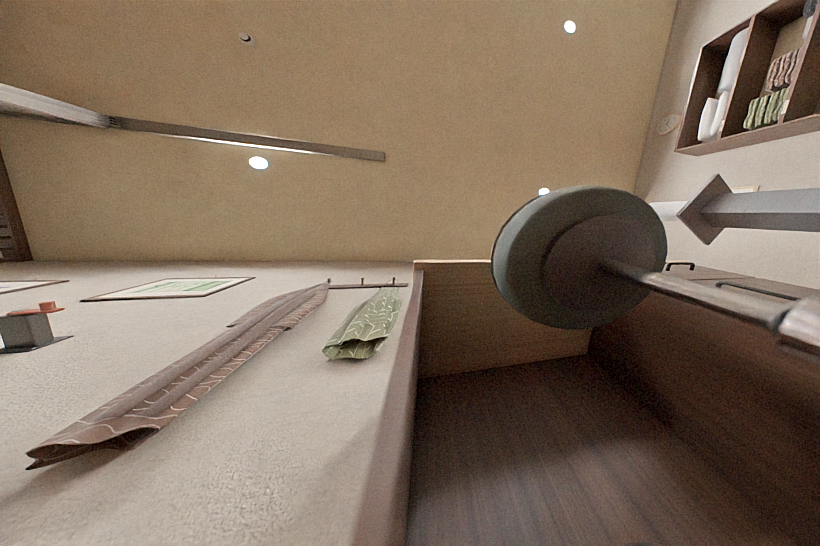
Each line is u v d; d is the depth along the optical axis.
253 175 1.724
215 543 0.316
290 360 0.694
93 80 1.403
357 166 1.905
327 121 1.781
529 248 0.300
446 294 0.592
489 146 2.181
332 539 0.326
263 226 1.811
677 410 0.502
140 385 0.520
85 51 1.370
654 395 0.553
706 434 0.449
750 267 1.747
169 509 0.347
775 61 1.476
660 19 2.401
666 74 2.480
